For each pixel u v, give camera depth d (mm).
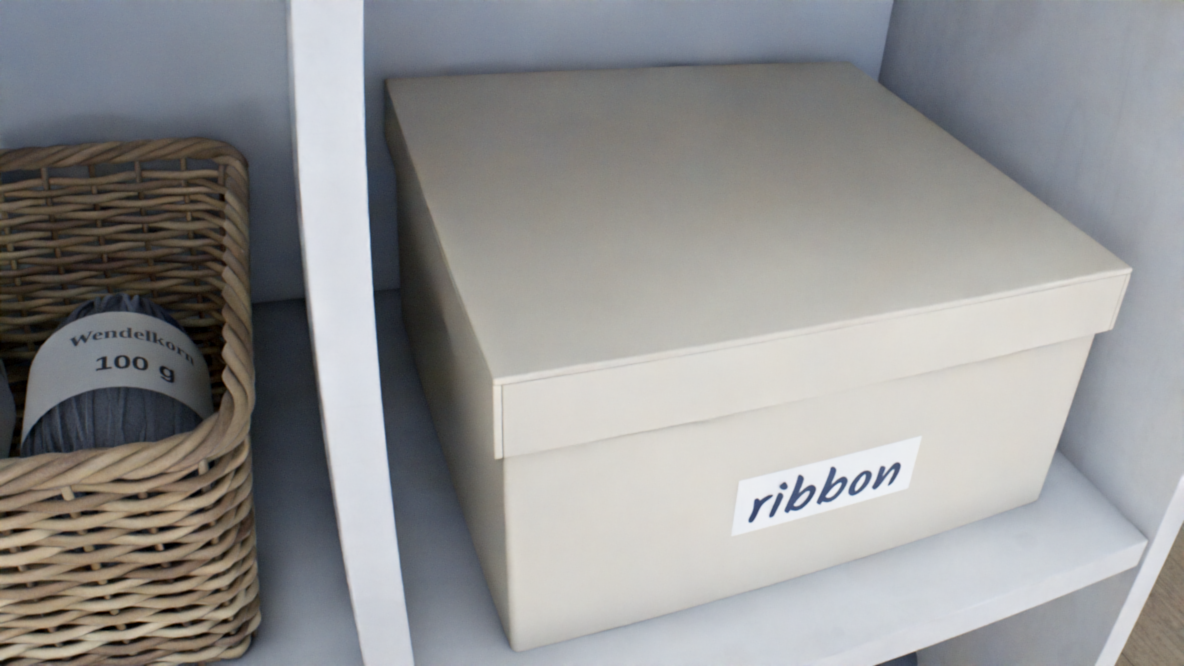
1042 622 602
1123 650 930
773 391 389
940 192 512
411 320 537
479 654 385
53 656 299
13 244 429
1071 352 487
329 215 233
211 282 486
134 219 456
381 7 526
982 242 471
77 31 446
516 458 346
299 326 549
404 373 534
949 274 439
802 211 468
